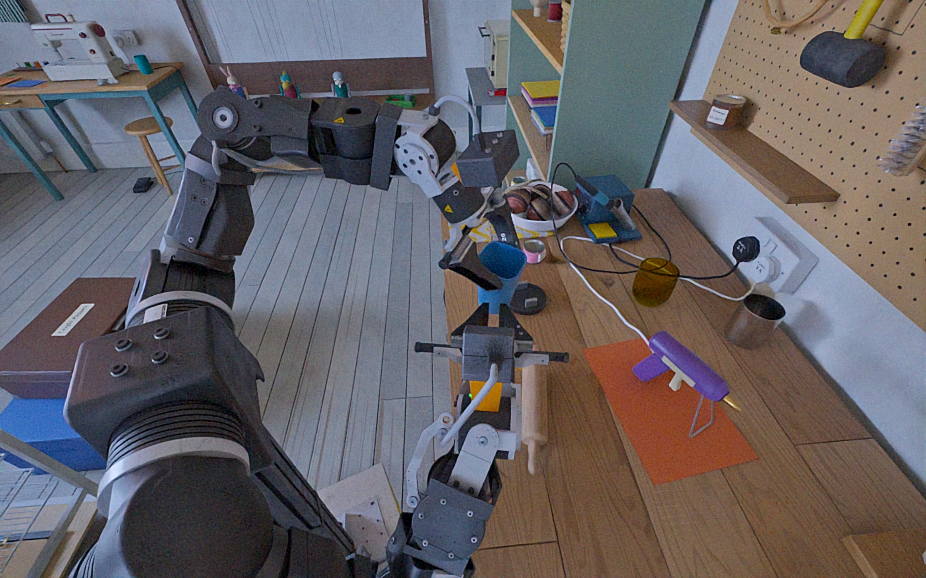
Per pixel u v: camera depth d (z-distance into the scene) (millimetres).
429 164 446
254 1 2619
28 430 1363
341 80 2721
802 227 743
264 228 2643
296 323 2037
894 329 622
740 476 599
